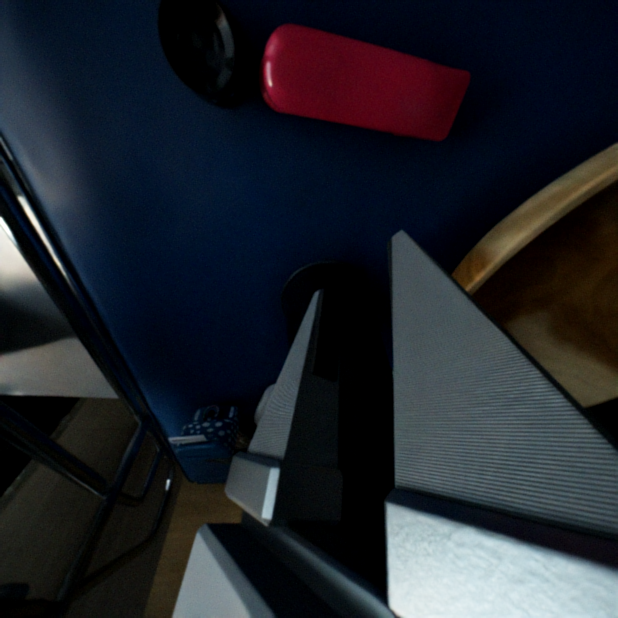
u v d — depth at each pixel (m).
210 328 0.327
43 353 0.426
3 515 0.802
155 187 0.210
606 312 0.288
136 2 0.142
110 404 1.135
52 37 0.150
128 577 0.744
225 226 0.236
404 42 0.159
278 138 0.190
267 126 0.185
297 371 0.070
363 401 0.155
